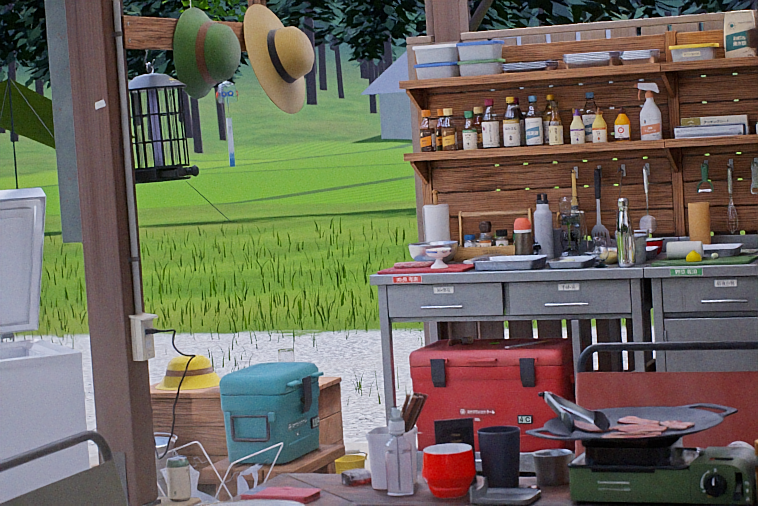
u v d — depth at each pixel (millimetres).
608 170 7503
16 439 5751
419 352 7236
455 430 3693
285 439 5734
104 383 5068
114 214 5008
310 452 5931
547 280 6946
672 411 3599
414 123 7844
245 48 5742
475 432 7179
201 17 5377
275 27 5919
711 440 4532
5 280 6135
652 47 7390
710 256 6988
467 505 3499
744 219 7318
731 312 6749
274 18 5952
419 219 7875
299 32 5823
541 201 7400
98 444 3827
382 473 3684
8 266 6111
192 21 5340
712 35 7298
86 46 4992
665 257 7182
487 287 7067
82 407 5839
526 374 7054
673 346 4593
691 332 6791
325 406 7350
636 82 7427
